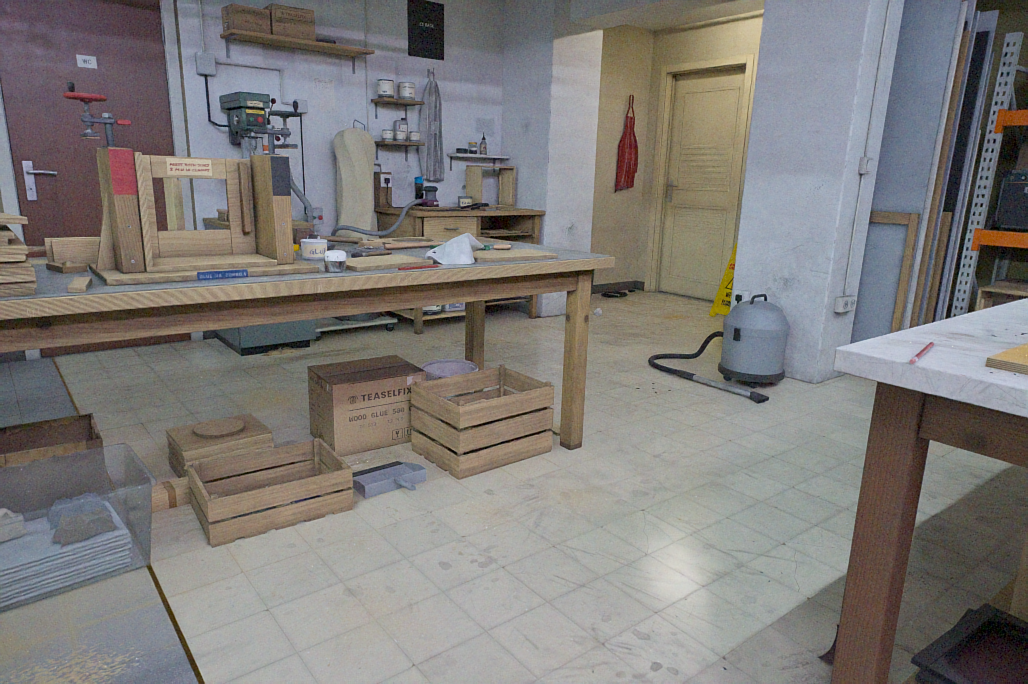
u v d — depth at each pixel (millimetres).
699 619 1754
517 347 4432
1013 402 938
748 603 1827
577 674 1549
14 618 1697
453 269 2185
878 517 1152
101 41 3763
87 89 3766
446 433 2526
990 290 3989
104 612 1723
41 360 3851
